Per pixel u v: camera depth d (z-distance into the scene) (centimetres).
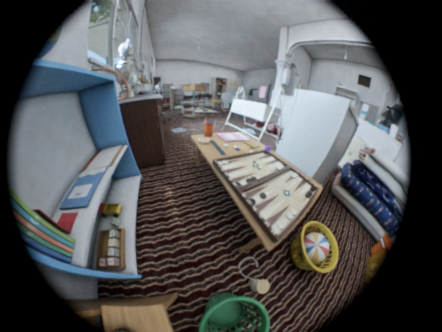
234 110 196.4
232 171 44.1
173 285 25.2
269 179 39.0
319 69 179.3
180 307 17.6
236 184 35.5
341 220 40.6
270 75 463.5
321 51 119.5
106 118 42.0
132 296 16.5
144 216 51.2
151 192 66.7
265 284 21.8
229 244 43.0
